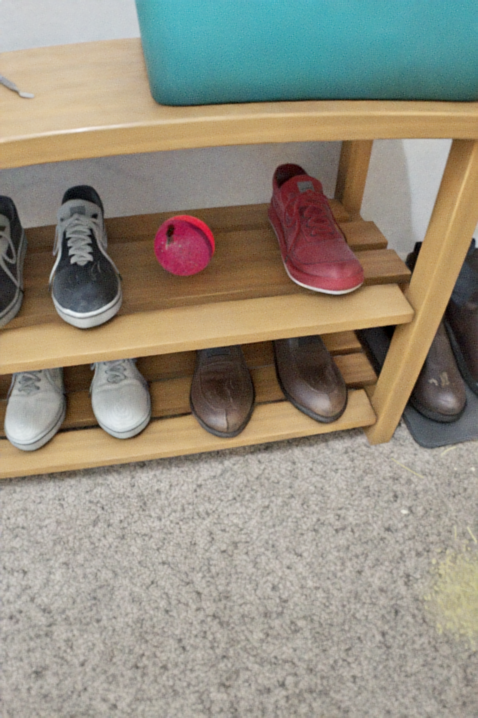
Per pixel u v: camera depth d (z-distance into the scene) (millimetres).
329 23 294
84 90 358
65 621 504
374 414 638
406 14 294
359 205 664
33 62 432
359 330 817
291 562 558
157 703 447
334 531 586
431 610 513
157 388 667
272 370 691
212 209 642
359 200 658
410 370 562
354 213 667
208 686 461
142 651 485
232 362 640
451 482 631
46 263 557
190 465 651
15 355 454
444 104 348
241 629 504
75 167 617
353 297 517
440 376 699
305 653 485
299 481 635
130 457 593
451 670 464
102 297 465
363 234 604
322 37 301
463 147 380
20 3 465
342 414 627
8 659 469
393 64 322
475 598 520
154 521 594
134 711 441
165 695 453
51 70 406
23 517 591
